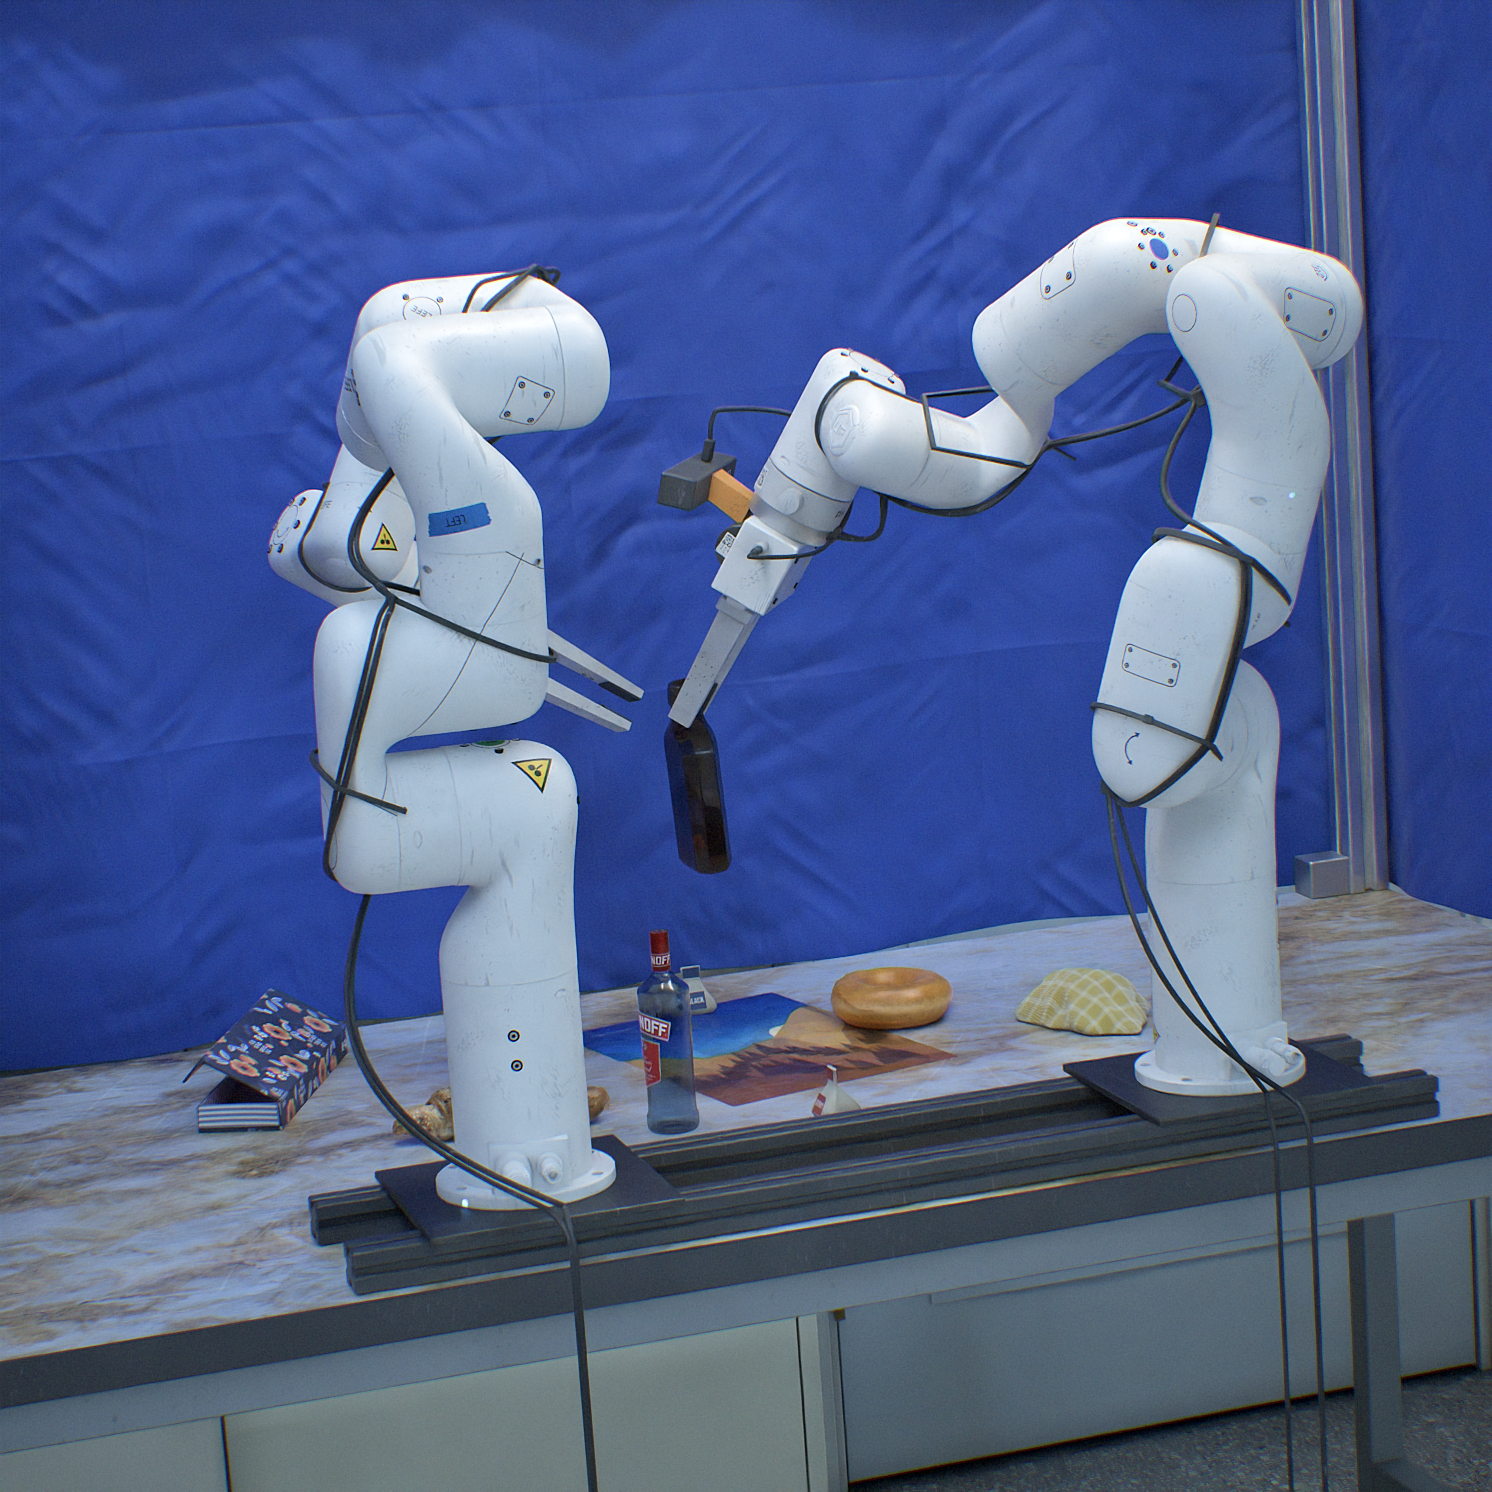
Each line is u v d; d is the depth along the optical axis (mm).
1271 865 2702
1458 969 3158
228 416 3143
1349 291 2672
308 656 3189
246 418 3146
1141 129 3341
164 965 3170
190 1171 2815
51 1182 2812
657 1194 2549
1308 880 3455
